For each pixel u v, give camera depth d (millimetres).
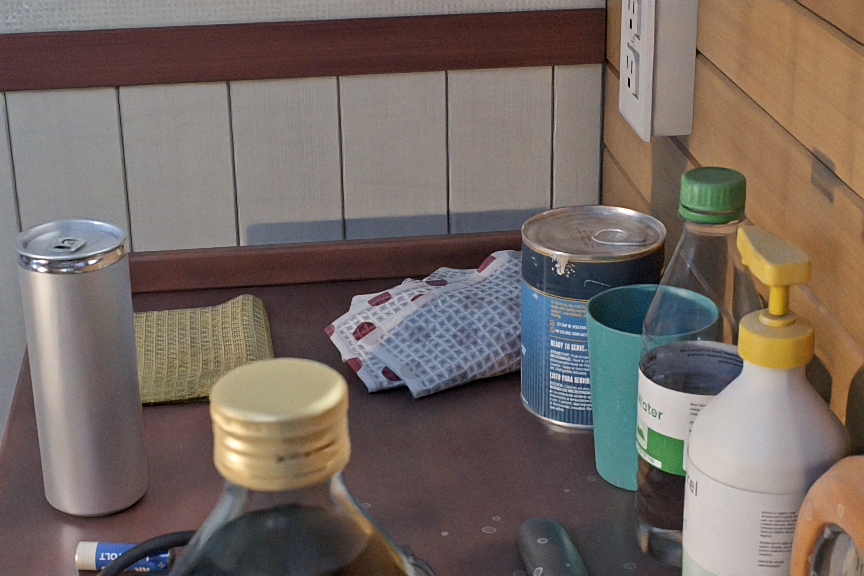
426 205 1323
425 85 1285
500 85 1293
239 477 445
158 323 1133
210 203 1300
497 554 864
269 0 1245
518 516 900
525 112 1304
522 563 856
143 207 1295
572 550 836
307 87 1274
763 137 910
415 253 1215
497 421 1005
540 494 922
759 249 717
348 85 1278
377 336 1064
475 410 1020
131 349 885
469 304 1069
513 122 1306
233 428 440
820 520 673
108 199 1289
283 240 1320
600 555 862
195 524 897
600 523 892
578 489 926
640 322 948
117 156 1277
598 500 915
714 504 731
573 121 1312
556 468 949
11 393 1341
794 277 704
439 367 1038
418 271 1220
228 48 1249
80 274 847
